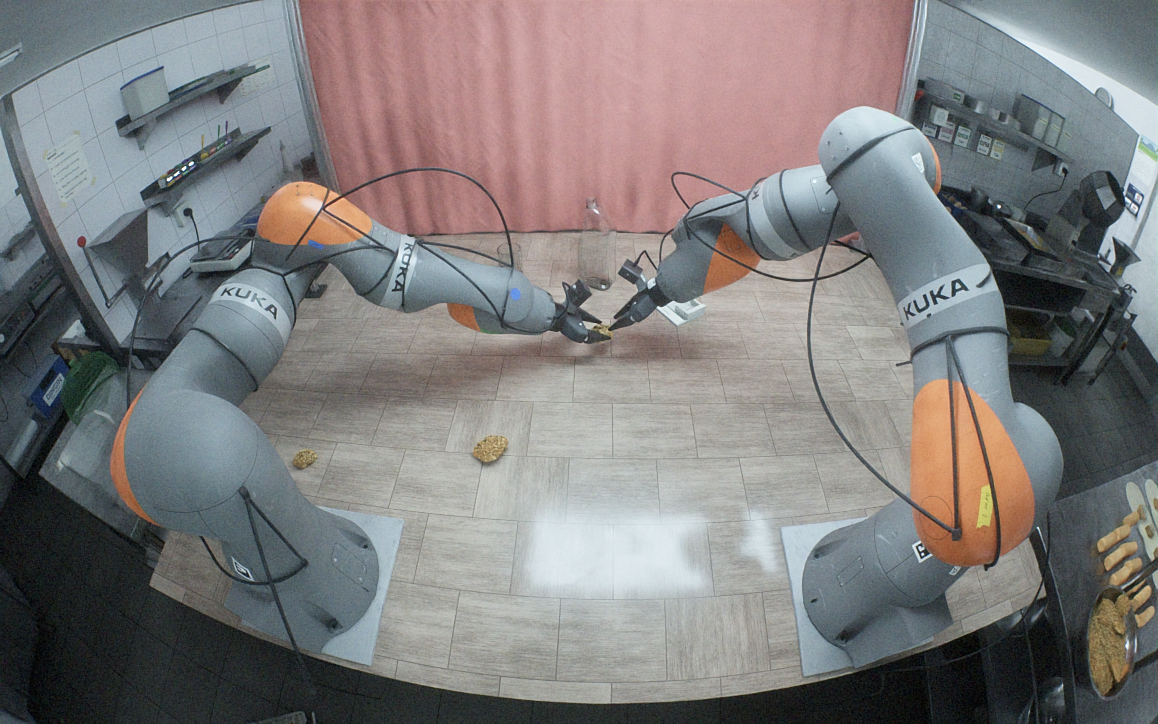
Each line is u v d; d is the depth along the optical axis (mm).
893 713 921
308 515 530
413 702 1108
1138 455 1296
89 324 1003
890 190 389
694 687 523
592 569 679
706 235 780
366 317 1172
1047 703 425
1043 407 1791
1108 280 1338
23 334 1380
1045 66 1128
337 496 773
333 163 1312
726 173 1295
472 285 761
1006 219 1558
